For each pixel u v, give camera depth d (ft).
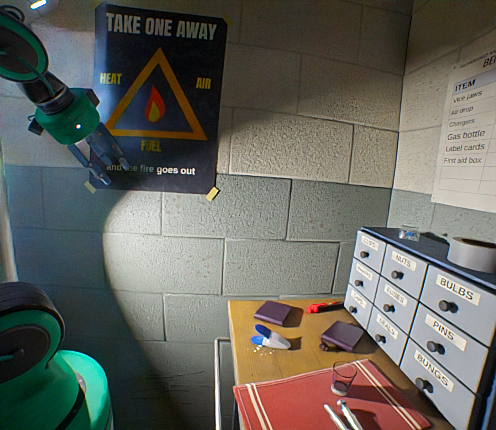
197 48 2.428
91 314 2.845
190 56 2.436
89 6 2.205
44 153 2.422
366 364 1.853
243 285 3.016
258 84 2.592
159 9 2.299
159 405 3.240
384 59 2.699
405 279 1.833
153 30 2.329
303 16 2.494
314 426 1.329
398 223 2.891
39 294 1.279
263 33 2.484
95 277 2.763
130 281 2.829
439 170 2.259
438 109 2.280
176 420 3.333
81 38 2.256
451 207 2.132
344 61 2.659
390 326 1.942
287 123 2.715
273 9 2.441
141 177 2.618
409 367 1.679
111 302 2.848
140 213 2.697
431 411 1.462
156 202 2.697
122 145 2.525
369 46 2.647
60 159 2.459
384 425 1.348
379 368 1.820
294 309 2.728
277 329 2.341
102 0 2.209
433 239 2.330
